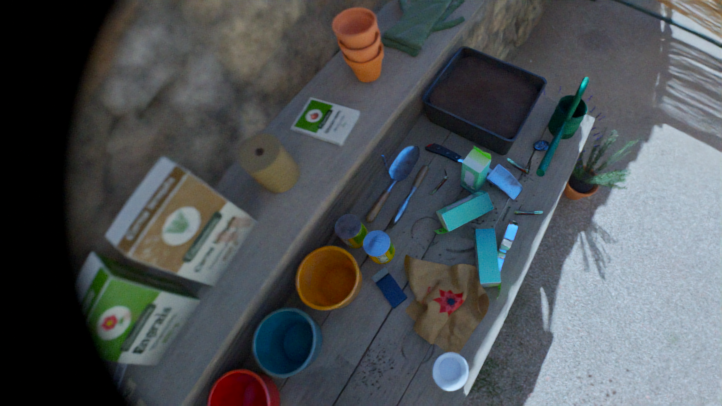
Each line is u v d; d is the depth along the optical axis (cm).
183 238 43.4
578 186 191.3
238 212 52.3
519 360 166.3
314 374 87.7
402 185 112.1
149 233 37.8
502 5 168.8
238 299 52.1
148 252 38.5
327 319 94.0
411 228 105.7
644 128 227.3
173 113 48.5
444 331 92.7
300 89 71.0
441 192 111.0
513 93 119.3
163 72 42.9
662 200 204.0
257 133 65.5
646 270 185.4
